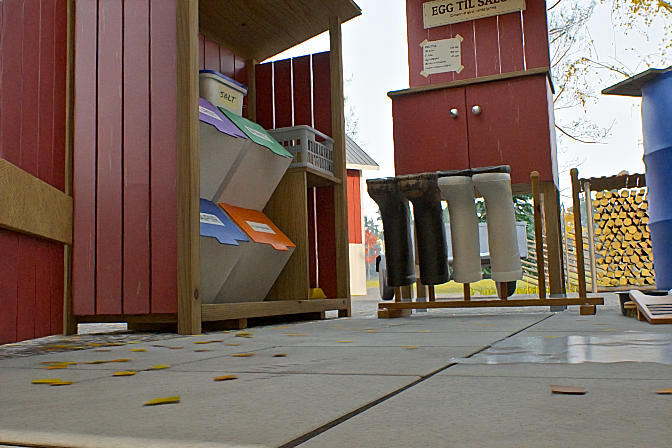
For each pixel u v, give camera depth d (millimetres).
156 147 1799
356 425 455
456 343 1142
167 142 1786
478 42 3069
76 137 1915
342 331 1638
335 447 392
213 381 722
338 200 2755
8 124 1274
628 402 510
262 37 2850
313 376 740
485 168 2320
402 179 2323
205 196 2092
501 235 2365
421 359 885
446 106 2788
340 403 549
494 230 2377
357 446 393
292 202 2456
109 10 1908
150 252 1783
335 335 1485
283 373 789
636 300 1698
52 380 761
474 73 3063
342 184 2754
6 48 1271
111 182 1850
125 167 1835
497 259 2375
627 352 896
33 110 1424
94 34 1922
